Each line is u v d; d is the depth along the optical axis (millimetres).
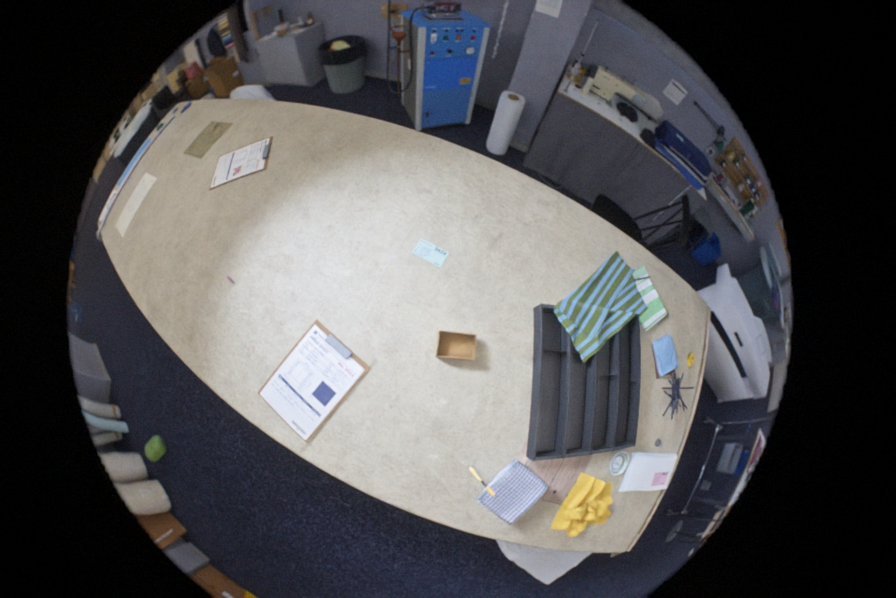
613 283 935
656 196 1538
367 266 904
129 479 884
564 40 996
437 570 1314
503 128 1778
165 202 942
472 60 1430
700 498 1263
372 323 862
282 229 923
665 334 906
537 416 759
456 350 851
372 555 1325
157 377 1482
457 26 1119
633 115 1258
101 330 1475
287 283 877
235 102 1128
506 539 708
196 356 794
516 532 715
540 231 972
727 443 1536
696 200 1287
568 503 739
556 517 727
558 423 802
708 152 1183
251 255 894
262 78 2168
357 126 1059
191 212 931
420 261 917
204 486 1322
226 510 1296
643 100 1133
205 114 1115
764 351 912
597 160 1610
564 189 2030
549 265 941
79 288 1506
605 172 1657
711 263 2027
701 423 1607
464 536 1395
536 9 845
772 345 1507
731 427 1584
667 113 1224
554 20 875
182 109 1132
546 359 854
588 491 734
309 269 892
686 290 967
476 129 2134
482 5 1169
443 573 1307
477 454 783
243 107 1110
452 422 804
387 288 890
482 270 921
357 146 1028
